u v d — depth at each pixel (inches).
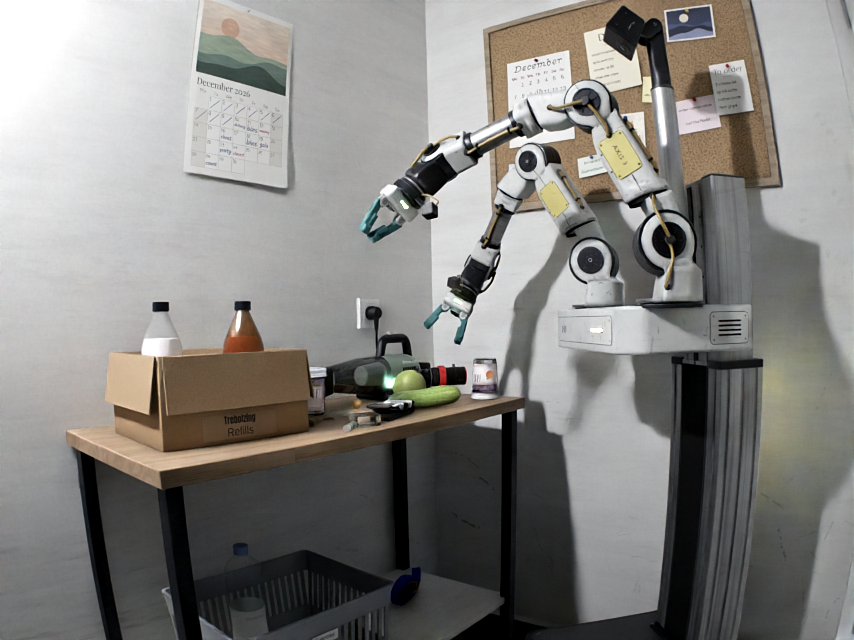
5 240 37.95
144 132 47.31
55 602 39.06
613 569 62.36
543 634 52.63
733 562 42.97
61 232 41.71
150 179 48.00
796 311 50.70
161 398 35.72
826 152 48.00
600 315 42.37
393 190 45.33
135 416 38.56
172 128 49.50
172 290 49.85
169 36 48.56
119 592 43.82
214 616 48.03
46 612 38.27
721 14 53.13
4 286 37.95
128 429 39.61
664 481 59.14
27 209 39.32
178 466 32.20
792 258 50.85
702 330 38.66
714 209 43.53
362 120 68.41
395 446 70.18
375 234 46.26
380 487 69.63
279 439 41.09
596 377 64.21
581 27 63.47
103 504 43.69
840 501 47.13
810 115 48.71
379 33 70.75
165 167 49.12
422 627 54.73
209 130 52.41
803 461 49.89
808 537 48.96
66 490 41.21
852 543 45.88
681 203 46.11
